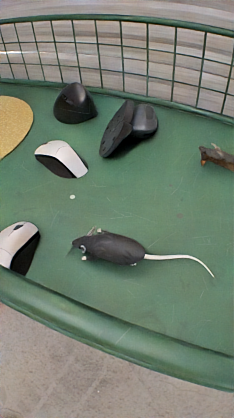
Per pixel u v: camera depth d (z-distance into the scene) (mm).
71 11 595
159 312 313
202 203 397
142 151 462
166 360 104
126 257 324
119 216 391
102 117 523
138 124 436
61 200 412
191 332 296
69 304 120
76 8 582
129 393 470
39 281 341
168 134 486
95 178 433
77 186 425
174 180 424
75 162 428
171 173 432
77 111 478
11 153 479
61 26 652
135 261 331
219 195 404
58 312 118
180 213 389
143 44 629
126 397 465
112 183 425
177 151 460
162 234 372
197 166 439
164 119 512
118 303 322
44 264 355
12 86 634
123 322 119
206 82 646
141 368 501
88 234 352
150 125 438
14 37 742
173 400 454
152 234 373
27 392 472
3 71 884
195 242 363
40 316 123
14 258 329
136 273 343
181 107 514
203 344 286
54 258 359
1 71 887
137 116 444
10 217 399
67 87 480
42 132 507
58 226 387
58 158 420
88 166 448
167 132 489
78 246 349
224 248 355
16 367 505
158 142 474
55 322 120
